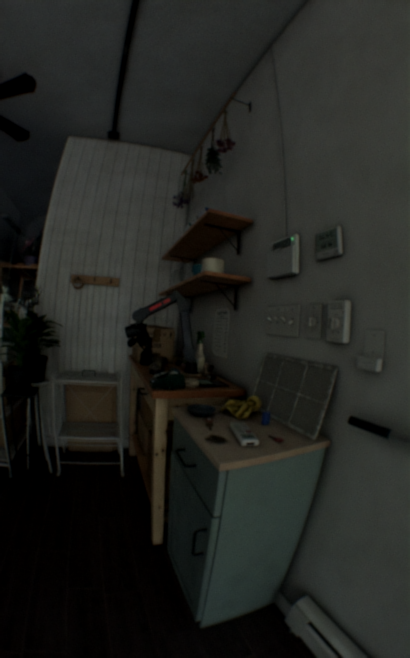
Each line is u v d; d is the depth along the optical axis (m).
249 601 0.652
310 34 0.636
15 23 0.611
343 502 0.587
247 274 1.258
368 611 0.359
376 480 0.506
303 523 0.690
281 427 0.804
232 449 0.638
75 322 2.043
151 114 1.694
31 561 0.770
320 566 0.583
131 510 1.354
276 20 0.742
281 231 0.998
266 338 1.080
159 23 0.824
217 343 1.549
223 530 0.581
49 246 1.929
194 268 1.425
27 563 0.749
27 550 0.829
